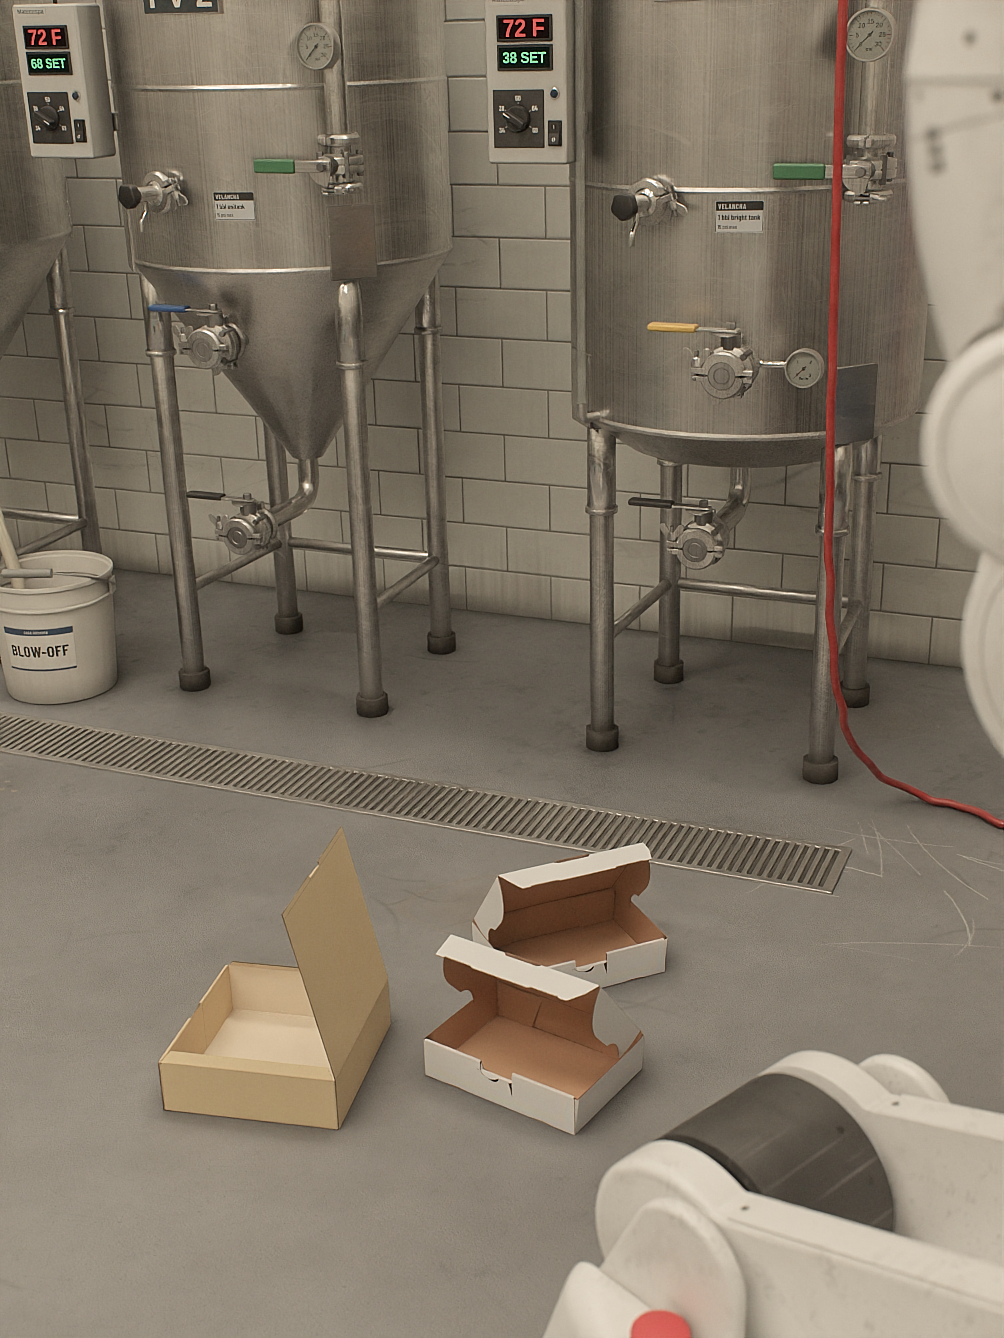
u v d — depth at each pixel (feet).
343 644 11.301
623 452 10.994
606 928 7.682
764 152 7.739
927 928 7.630
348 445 9.505
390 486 11.777
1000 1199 3.704
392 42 8.846
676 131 7.818
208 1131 6.359
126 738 9.884
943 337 1.957
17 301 10.809
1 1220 5.921
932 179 1.870
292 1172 6.120
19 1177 6.138
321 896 6.387
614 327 8.396
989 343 1.866
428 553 10.882
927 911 7.773
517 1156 6.172
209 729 9.988
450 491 11.604
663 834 8.542
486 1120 6.377
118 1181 6.100
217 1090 6.396
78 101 9.017
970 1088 6.499
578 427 11.056
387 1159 6.175
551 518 11.372
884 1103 3.961
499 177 10.659
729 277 7.971
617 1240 3.917
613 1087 6.465
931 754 9.405
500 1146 6.229
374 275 9.146
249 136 8.735
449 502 11.638
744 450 8.376
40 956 7.589
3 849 8.590
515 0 7.904
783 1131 3.849
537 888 7.369
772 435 8.231
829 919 7.724
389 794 9.079
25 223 10.407
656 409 8.360
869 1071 4.121
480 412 11.298
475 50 10.429
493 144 8.196
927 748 9.483
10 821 8.892
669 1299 3.672
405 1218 5.870
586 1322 3.720
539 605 11.649
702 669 10.709
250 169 8.797
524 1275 5.592
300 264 8.989
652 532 11.117
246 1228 5.844
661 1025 6.946
